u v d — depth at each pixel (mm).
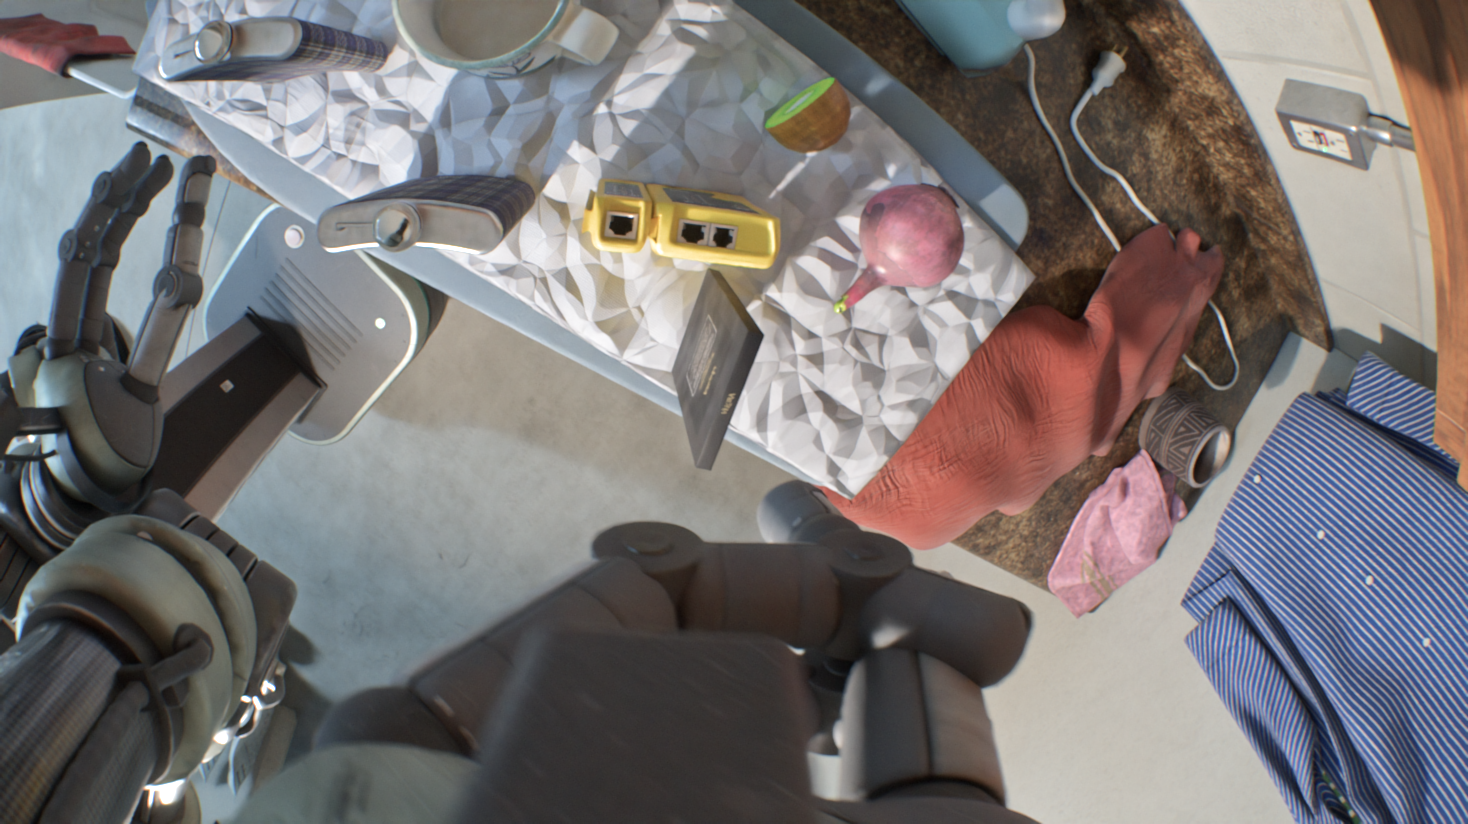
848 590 89
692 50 349
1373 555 343
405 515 1652
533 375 1519
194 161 194
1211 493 755
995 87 479
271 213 1001
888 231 361
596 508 1719
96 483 183
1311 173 374
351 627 1825
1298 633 399
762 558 92
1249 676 437
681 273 417
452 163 361
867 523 647
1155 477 676
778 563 91
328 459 1539
